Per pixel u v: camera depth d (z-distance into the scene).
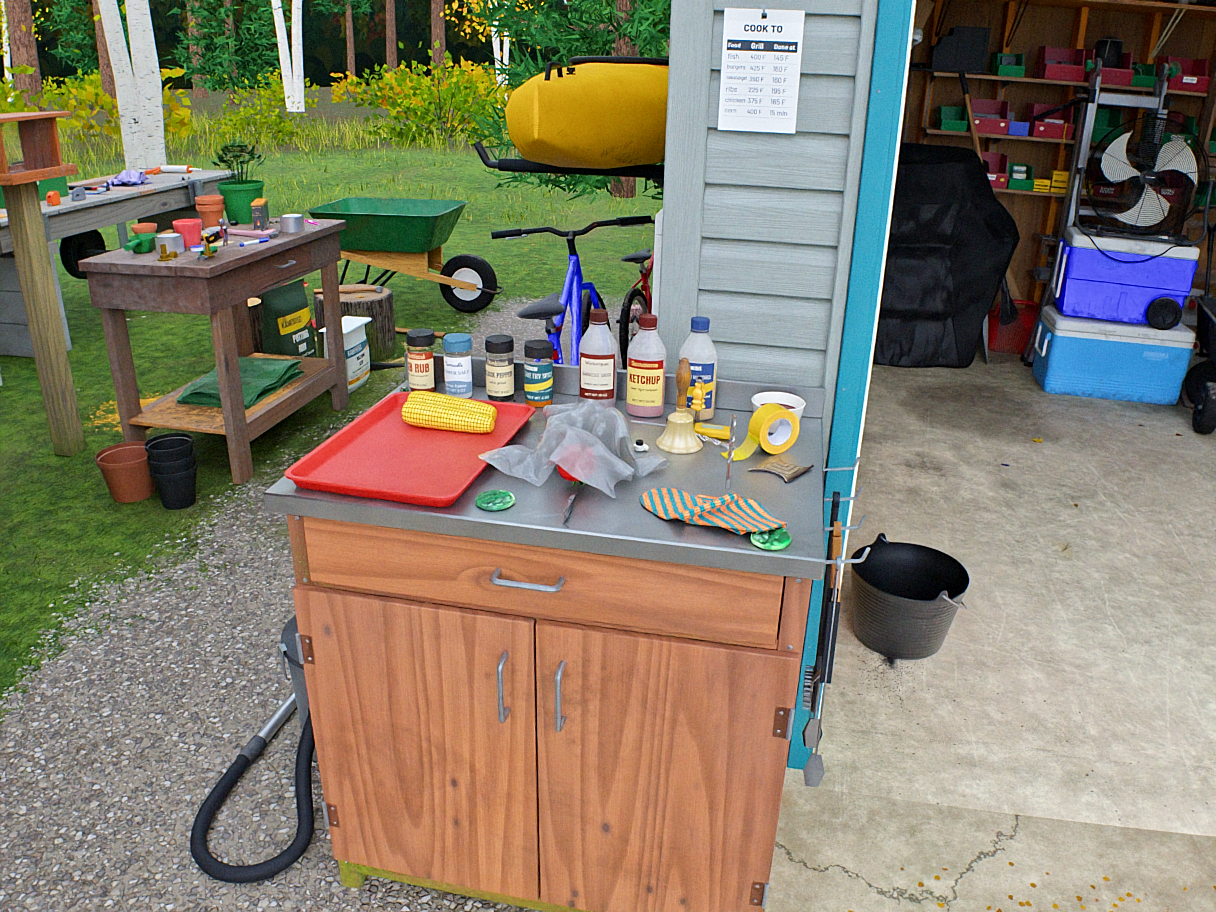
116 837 1.861
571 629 1.404
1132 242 4.373
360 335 4.472
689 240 1.735
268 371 3.877
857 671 2.493
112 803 1.950
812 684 1.586
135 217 5.393
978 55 4.833
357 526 1.410
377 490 1.363
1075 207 4.491
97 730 2.168
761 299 1.773
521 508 1.374
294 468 1.426
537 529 1.323
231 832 1.897
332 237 3.975
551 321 2.964
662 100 2.649
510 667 1.455
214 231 3.614
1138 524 3.346
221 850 1.848
